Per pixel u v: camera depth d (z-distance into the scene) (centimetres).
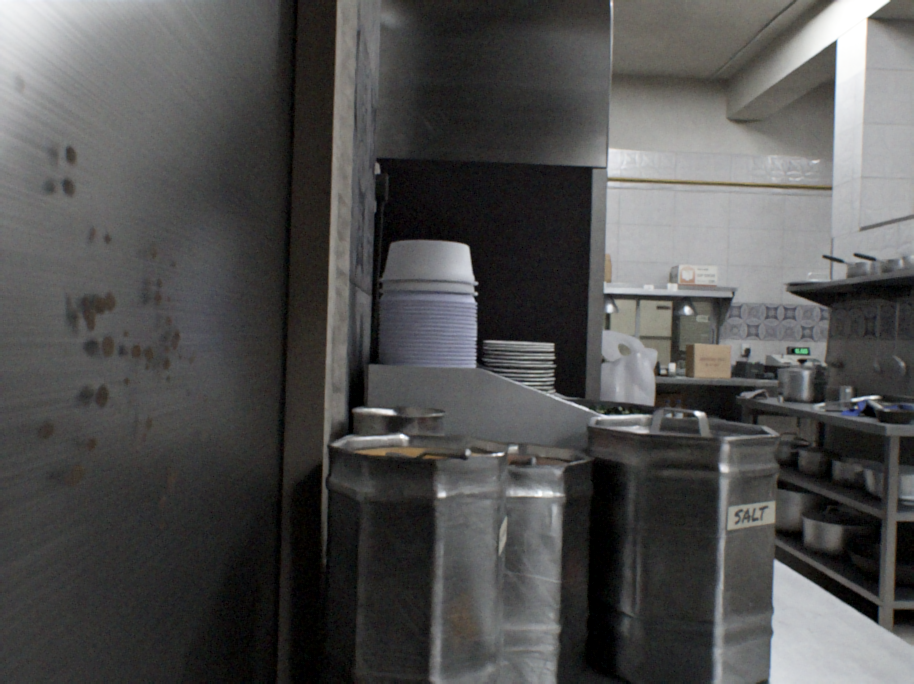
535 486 67.3
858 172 436.8
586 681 71.1
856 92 441.5
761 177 636.9
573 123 148.6
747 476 69.8
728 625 69.0
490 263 148.2
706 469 68.8
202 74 41.1
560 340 148.7
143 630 34.6
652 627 69.9
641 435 70.1
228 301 47.8
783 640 82.6
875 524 376.2
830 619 89.5
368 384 87.6
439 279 87.7
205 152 42.0
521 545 67.2
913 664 77.4
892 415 317.4
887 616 312.2
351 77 81.9
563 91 148.5
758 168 636.8
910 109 434.9
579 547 70.7
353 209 87.4
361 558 56.0
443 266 88.6
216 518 46.3
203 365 42.7
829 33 473.0
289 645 67.5
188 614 41.2
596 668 74.0
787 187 637.7
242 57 49.6
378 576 55.8
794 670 75.0
